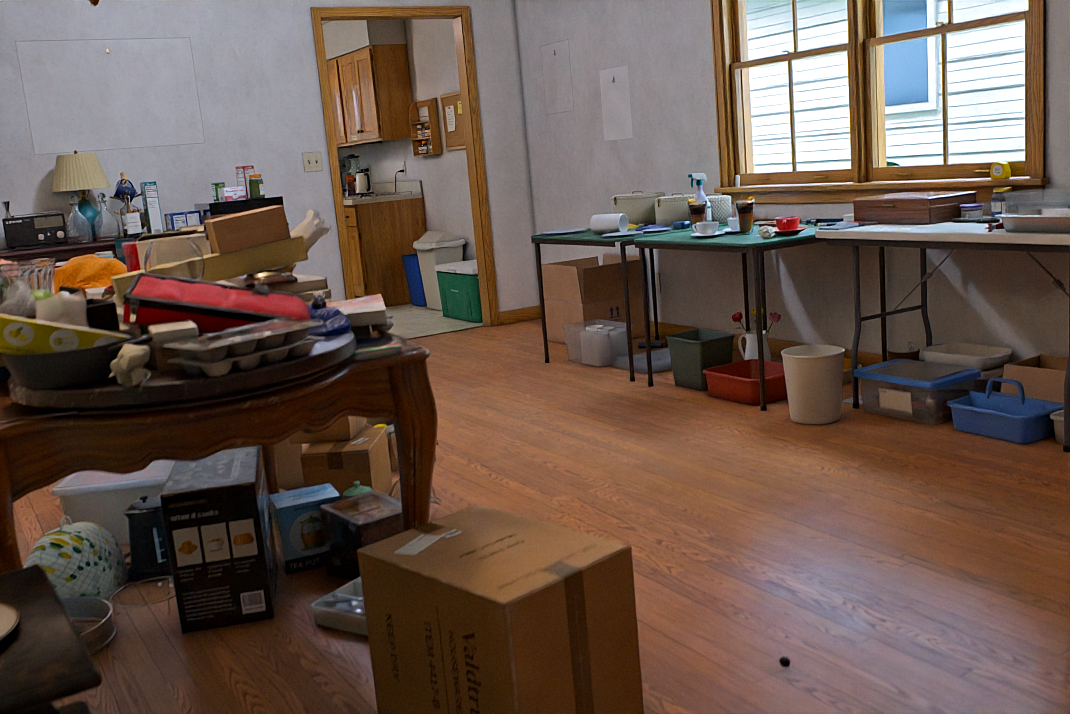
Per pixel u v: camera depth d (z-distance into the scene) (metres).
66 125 5.849
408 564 2.046
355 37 8.776
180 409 1.895
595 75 6.504
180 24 6.093
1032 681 2.147
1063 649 2.263
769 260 5.458
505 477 3.840
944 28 4.373
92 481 3.468
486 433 4.484
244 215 2.638
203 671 2.517
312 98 6.535
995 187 4.244
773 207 5.367
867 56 4.736
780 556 2.898
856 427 4.081
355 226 8.791
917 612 2.494
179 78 6.124
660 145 6.071
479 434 4.478
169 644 2.683
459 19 7.000
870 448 3.799
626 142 6.347
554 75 6.898
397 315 8.339
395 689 2.149
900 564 2.775
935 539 2.920
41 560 2.934
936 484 3.361
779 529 3.097
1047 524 2.956
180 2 6.079
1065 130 3.965
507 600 1.842
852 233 4.124
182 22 6.097
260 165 6.420
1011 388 4.014
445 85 8.253
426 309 8.538
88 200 5.775
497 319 7.368
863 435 3.967
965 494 3.249
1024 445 3.677
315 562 3.111
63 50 5.799
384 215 8.797
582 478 3.748
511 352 6.309
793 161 5.247
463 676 1.964
